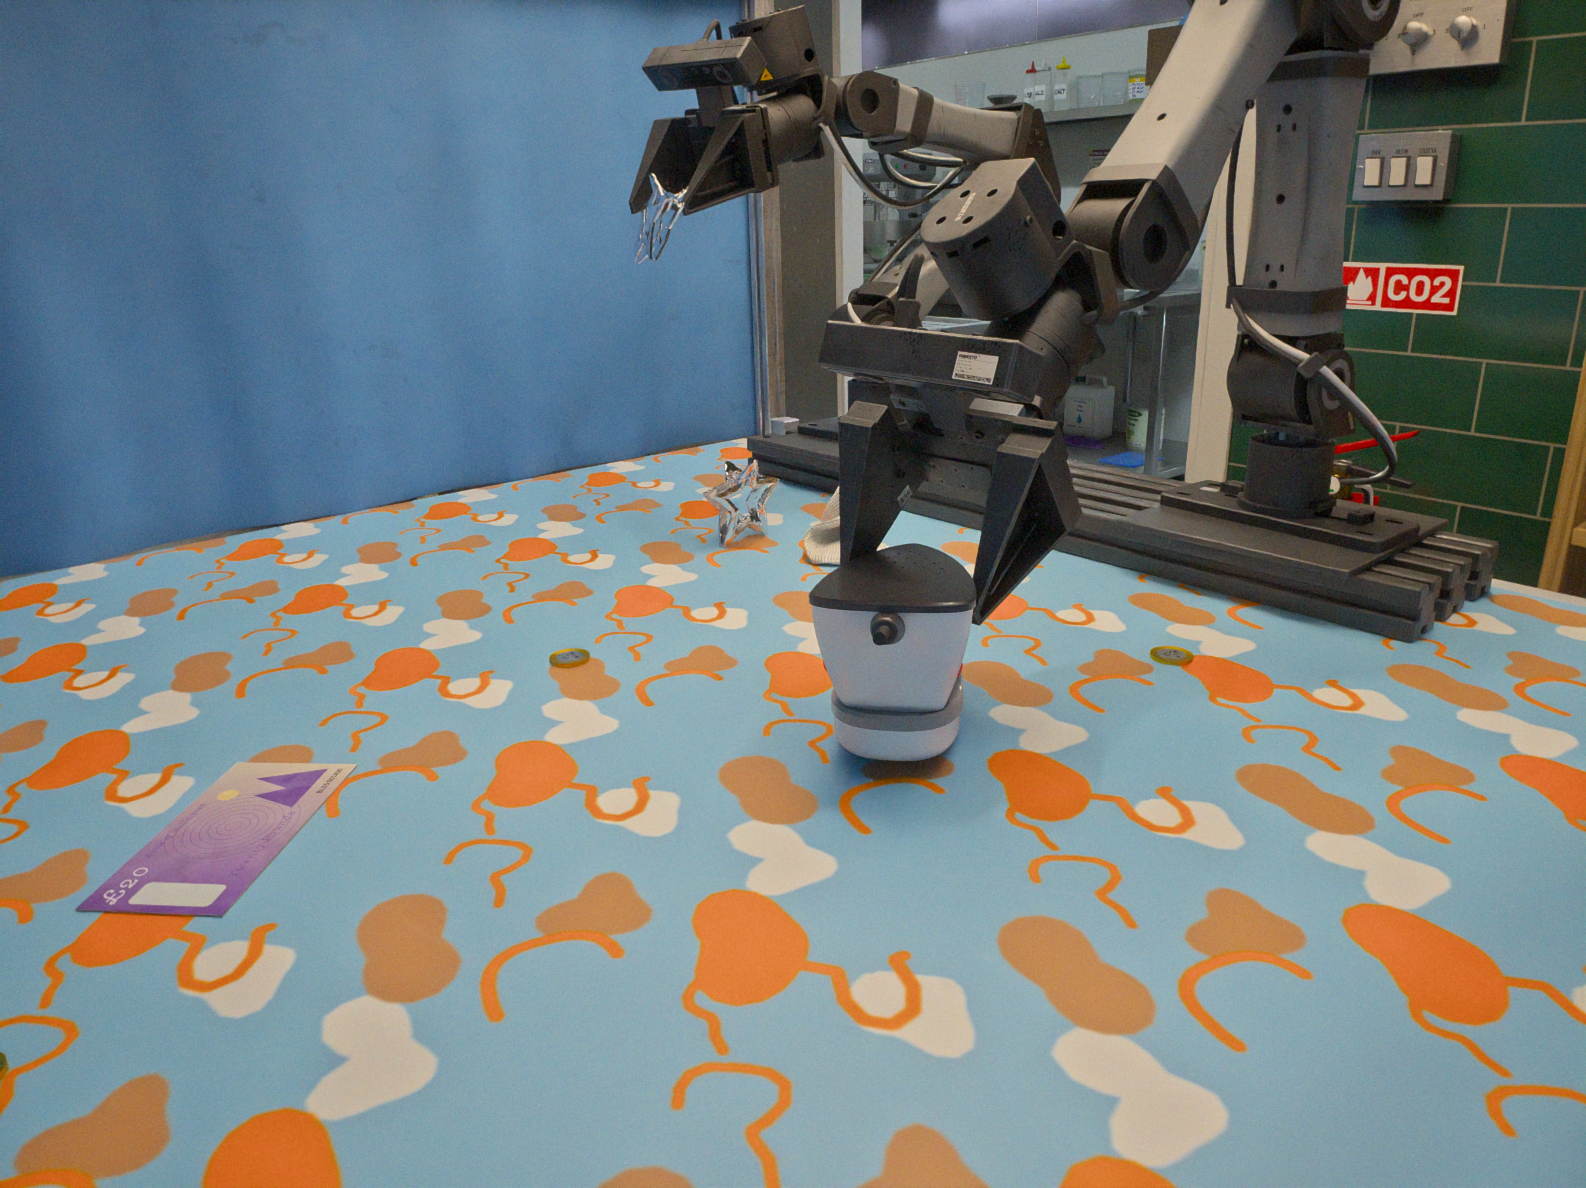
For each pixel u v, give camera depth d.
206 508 1.057
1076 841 0.502
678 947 0.436
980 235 0.568
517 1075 0.371
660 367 1.361
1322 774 0.553
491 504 1.144
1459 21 1.260
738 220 1.368
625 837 0.516
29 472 0.934
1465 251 1.369
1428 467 1.471
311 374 1.073
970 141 1.116
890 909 0.457
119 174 0.936
